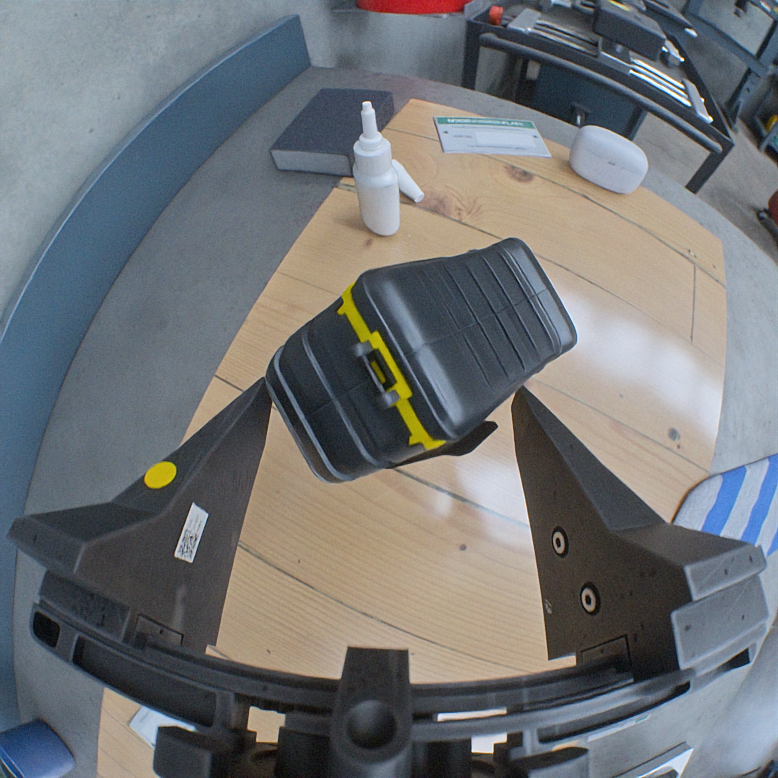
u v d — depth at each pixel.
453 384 0.071
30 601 0.180
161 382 0.217
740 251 0.217
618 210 0.228
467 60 0.498
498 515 0.185
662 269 0.214
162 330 0.226
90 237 0.198
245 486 0.097
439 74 0.683
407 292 0.072
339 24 0.314
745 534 0.155
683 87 0.369
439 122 0.255
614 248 0.219
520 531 0.182
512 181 0.237
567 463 0.076
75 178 0.174
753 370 0.190
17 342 0.166
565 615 0.071
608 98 1.034
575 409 0.195
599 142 0.192
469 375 0.075
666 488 0.179
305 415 0.089
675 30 0.493
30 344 0.179
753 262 0.213
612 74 0.373
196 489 0.073
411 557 0.183
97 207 0.190
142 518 0.057
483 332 0.085
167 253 0.243
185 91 0.196
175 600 0.063
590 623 0.060
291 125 0.236
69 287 0.199
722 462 0.178
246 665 0.050
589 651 0.057
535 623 0.168
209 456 0.078
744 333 0.198
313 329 0.082
